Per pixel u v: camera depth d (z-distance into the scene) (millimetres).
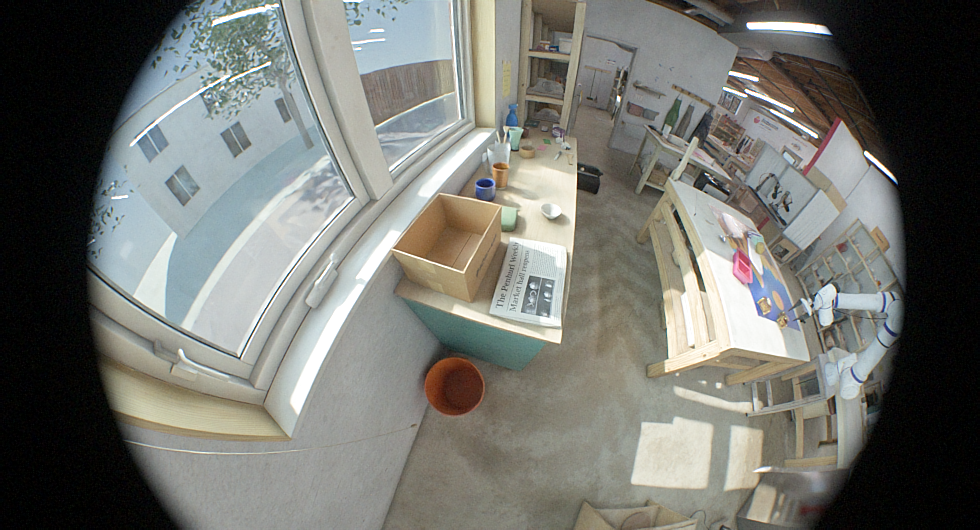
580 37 808
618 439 971
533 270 632
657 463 816
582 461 916
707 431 852
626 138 3221
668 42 1456
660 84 2113
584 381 1224
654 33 1450
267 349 298
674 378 1157
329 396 378
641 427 993
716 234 952
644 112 2608
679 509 543
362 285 459
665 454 841
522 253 670
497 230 632
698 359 770
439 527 658
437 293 607
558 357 1329
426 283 593
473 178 969
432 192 671
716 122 5241
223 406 142
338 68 264
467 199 615
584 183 2361
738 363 836
